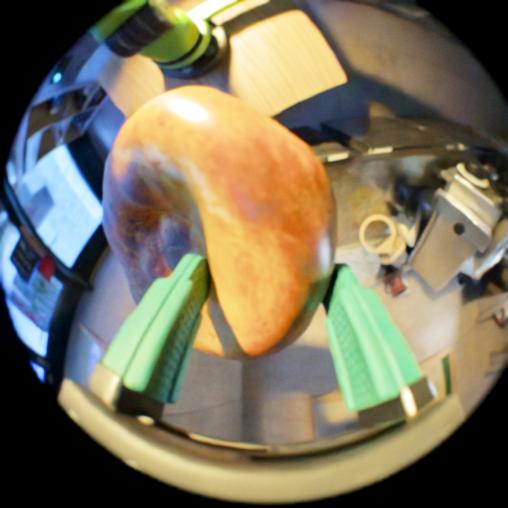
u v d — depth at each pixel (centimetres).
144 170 5.8
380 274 69.3
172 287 5.4
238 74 24.7
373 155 30.8
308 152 5.2
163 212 9.9
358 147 47.8
